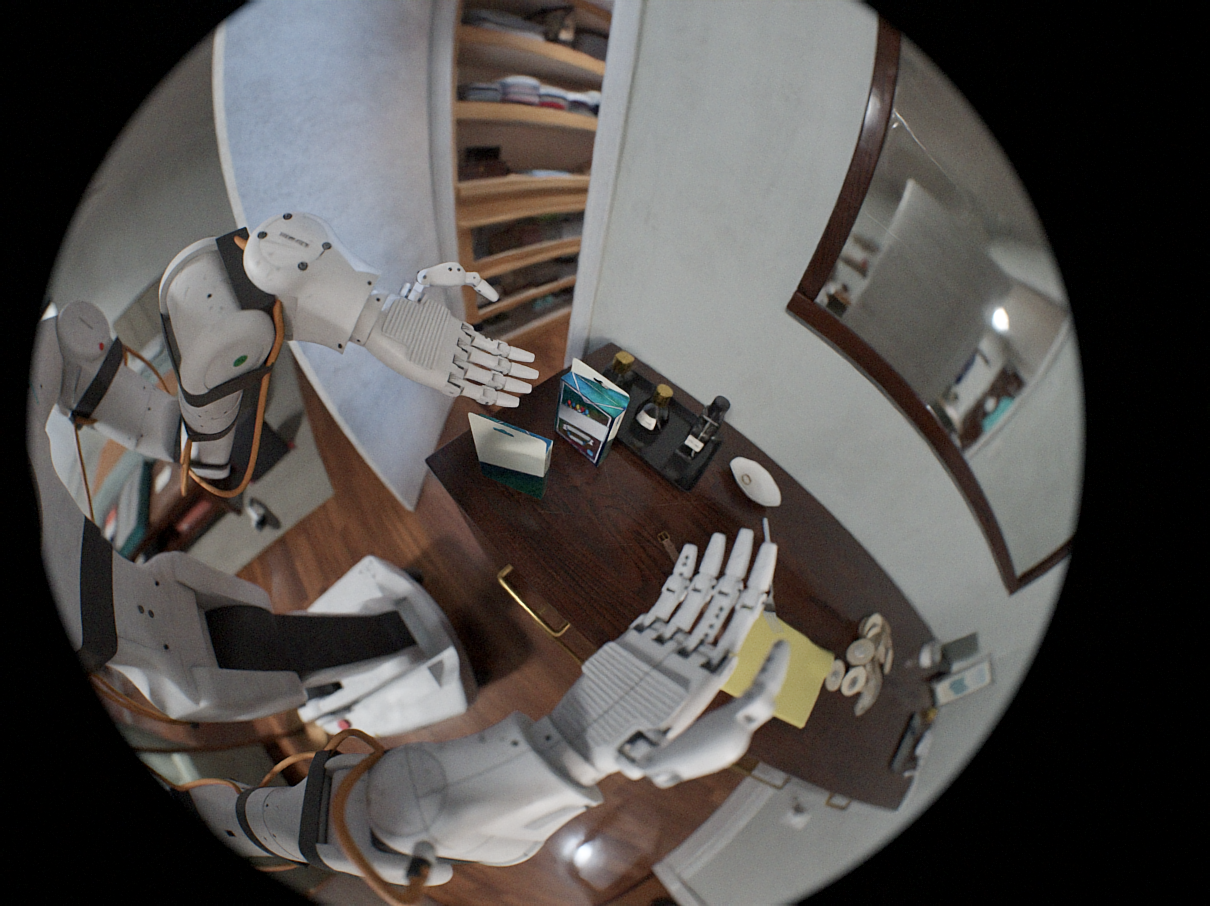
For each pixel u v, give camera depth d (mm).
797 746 170
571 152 1533
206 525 907
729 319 447
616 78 258
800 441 450
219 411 156
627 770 76
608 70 250
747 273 375
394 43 233
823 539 390
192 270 72
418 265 935
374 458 873
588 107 977
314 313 159
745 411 520
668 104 259
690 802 472
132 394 93
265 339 136
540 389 545
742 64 133
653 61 204
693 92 219
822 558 368
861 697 186
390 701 501
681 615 163
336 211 452
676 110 260
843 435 370
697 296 468
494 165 1040
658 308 545
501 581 425
